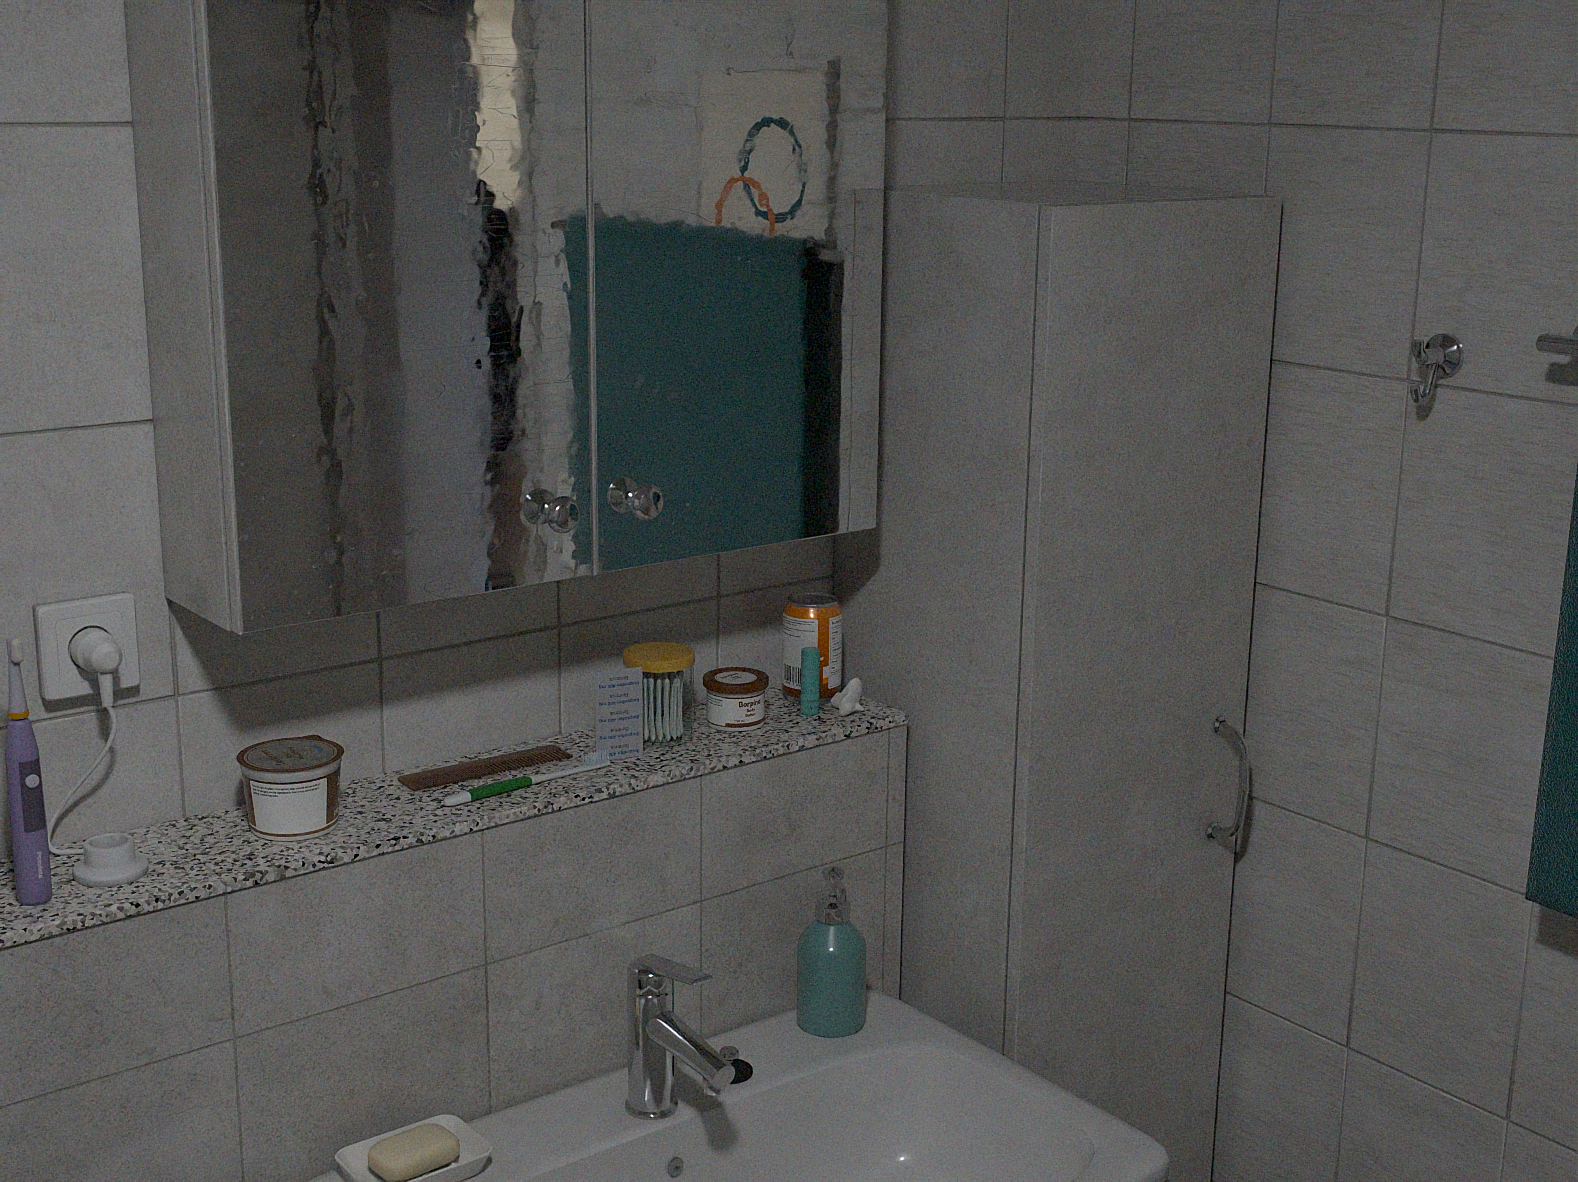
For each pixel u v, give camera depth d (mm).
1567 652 1870
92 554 1739
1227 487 2177
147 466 1753
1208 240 2075
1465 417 2024
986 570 2073
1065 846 2133
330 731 1920
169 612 1796
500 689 2030
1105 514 2063
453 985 1873
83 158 1665
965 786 2150
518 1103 1949
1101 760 2140
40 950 1614
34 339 1671
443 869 1839
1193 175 2252
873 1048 2058
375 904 1801
